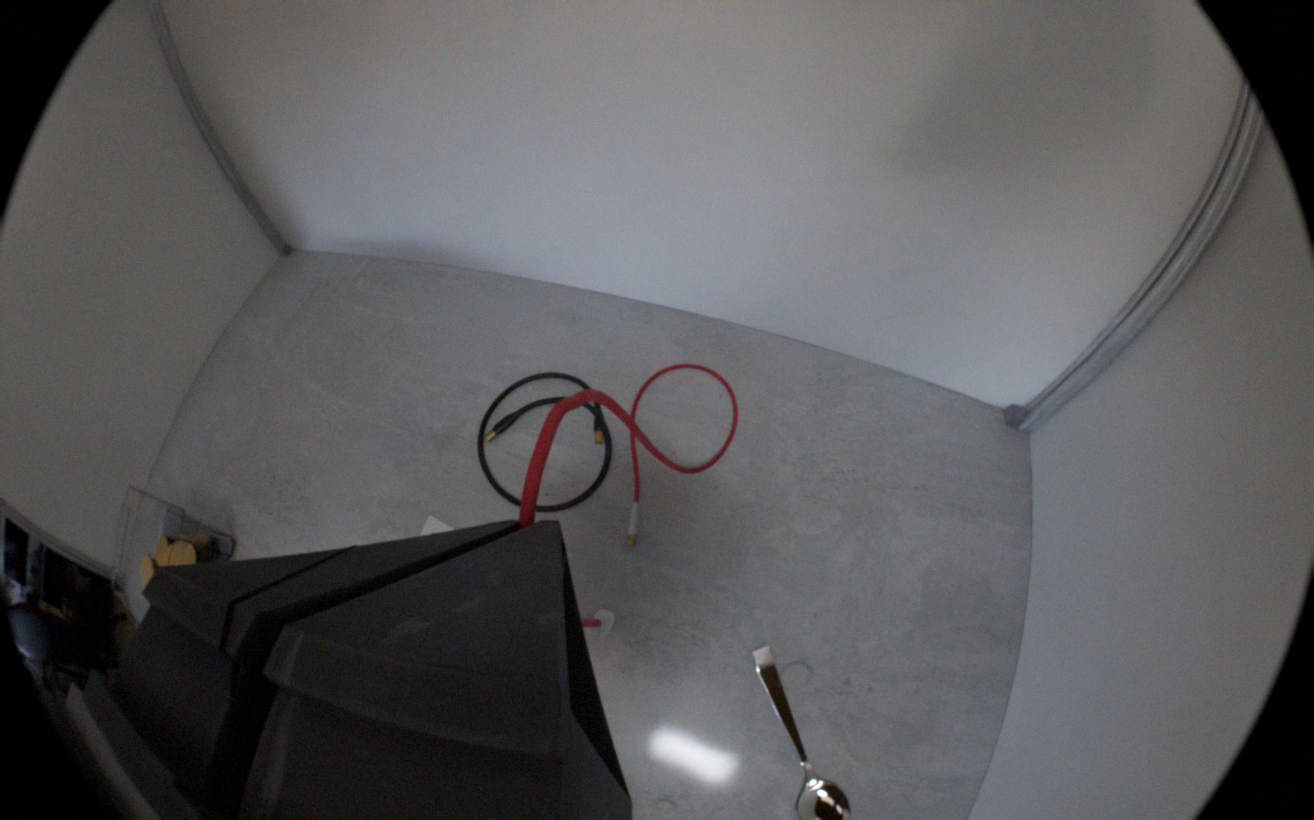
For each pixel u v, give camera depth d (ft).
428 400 1.379
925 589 0.965
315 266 1.938
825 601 0.990
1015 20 0.317
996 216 0.706
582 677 0.255
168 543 1.019
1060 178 0.526
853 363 1.340
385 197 1.419
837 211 0.920
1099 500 0.690
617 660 0.957
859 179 0.818
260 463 1.298
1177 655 0.221
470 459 1.258
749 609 1.001
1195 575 0.258
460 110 0.974
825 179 0.858
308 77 0.863
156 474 1.305
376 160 1.230
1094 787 0.235
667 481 1.189
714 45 0.663
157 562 0.891
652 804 0.753
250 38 0.625
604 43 0.719
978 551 0.991
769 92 0.722
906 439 1.192
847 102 0.670
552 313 1.526
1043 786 0.394
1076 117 0.390
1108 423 0.713
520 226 1.373
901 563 1.012
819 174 0.854
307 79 0.871
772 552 1.069
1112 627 0.476
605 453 1.212
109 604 2.574
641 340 1.435
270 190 1.561
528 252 1.487
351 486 1.231
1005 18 0.328
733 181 0.965
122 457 1.059
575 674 0.257
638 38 0.691
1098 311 0.699
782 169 0.883
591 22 0.674
